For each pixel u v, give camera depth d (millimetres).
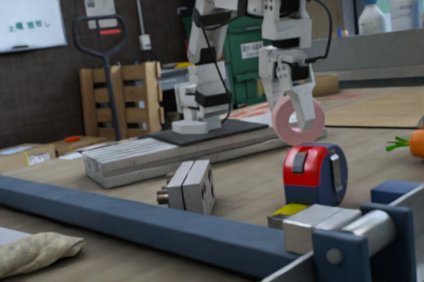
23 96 4124
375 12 1651
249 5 725
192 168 647
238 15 746
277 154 894
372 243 362
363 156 803
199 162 673
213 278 463
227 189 729
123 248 563
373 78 1625
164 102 5055
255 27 4994
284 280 352
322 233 362
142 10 4839
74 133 4433
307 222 391
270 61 727
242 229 468
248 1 725
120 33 4692
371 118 1070
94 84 4461
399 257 392
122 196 767
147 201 724
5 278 527
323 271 367
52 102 4288
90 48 4499
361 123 1033
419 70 1520
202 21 835
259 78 5166
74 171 982
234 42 4914
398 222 386
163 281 471
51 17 4238
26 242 538
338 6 4759
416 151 722
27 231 666
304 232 389
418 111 1075
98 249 570
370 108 1189
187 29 5118
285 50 716
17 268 528
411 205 468
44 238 551
